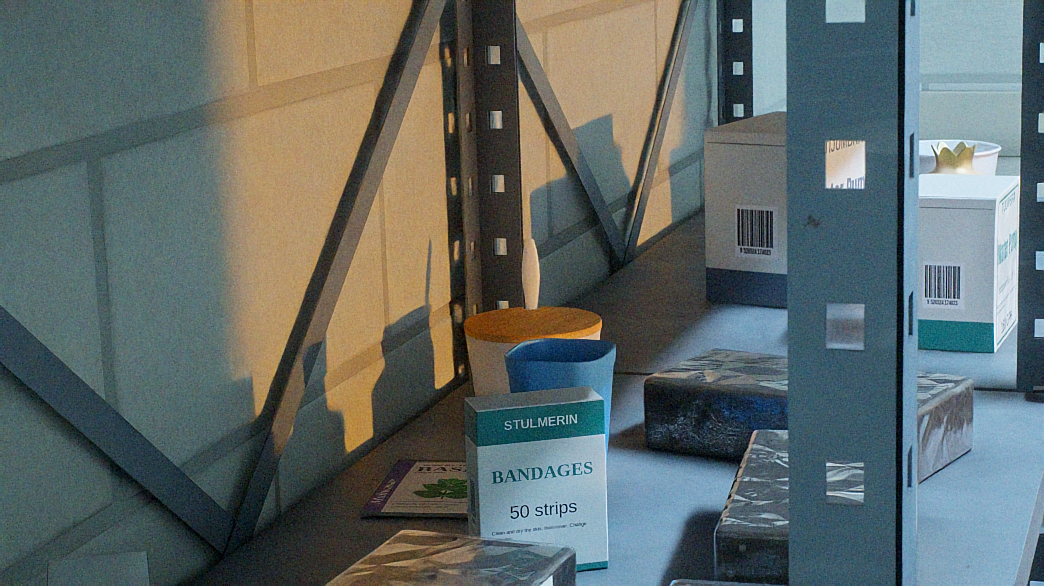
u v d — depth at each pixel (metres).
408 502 1.316
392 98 1.477
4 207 1.020
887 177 0.634
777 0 2.881
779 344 1.729
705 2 2.461
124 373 1.140
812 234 0.645
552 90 1.849
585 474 1.178
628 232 2.158
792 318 0.653
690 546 1.226
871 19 0.626
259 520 1.313
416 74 1.519
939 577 1.161
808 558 0.667
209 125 1.233
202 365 1.230
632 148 2.161
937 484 1.332
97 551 1.117
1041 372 1.545
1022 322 1.542
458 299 1.665
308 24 1.364
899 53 0.626
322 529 1.281
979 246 1.661
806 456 0.660
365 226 1.467
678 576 1.176
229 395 1.266
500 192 1.652
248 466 1.294
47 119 1.054
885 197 0.636
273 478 1.331
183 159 1.199
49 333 1.064
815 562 0.667
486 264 1.662
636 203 2.186
